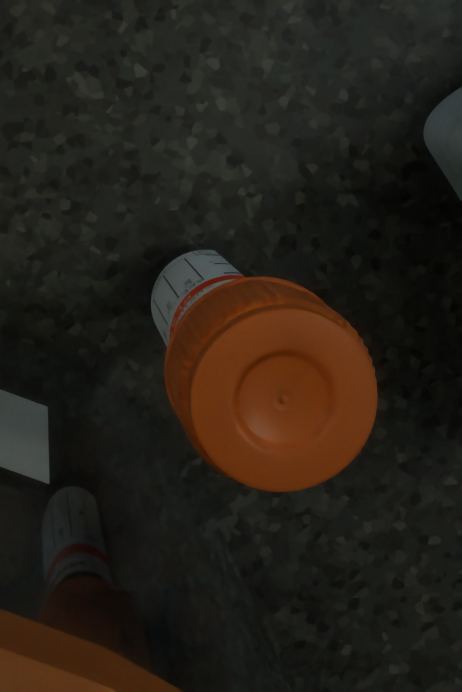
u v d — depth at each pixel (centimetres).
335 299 20.9
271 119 20.4
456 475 21.5
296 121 20.4
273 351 12.8
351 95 20.5
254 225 20.6
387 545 21.5
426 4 20.4
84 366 20.6
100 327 20.6
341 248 20.8
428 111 20.6
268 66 20.3
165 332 16.7
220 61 20.2
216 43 20.1
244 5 20.1
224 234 20.6
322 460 13.0
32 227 20.2
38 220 20.2
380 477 21.4
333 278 20.8
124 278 20.5
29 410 15.5
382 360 21.1
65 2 19.8
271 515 21.3
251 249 20.6
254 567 21.4
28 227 20.2
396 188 20.7
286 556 21.4
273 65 20.3
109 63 20.0
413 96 20.6
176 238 20.5
